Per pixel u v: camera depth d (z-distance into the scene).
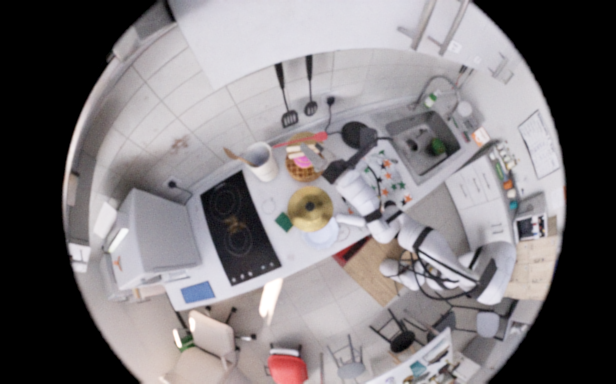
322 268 1.469
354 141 0.792
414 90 0.821
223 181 0.760
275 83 0.471
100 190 0.217
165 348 0.611
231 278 0.649
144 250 0.325
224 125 0.528
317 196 0.639
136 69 0.103
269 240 0.694
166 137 0.383
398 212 0.376
